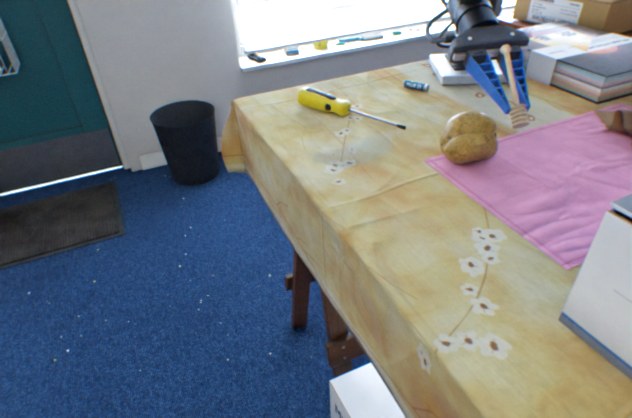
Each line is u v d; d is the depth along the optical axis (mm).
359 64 2333
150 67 1939
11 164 1974
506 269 469
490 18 619
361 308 528
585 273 370
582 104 780
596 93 775
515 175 610
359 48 2250
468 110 784
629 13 1028
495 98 580
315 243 629
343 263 543
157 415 1151
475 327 410
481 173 618
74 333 1381
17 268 1638
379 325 491
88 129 2024
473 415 358
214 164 2037
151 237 1747
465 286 453
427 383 417
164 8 1836
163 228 1789
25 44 1767
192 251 1667
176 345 1327
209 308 1438
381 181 616
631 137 676
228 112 2193
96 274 1592
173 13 1860
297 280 1147
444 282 458
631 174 597
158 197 1971
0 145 1917
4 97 1837
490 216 542
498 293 443
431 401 420
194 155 1932
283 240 1692
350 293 549
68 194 2010
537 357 382
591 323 379
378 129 743
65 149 2031
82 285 1550
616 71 761
